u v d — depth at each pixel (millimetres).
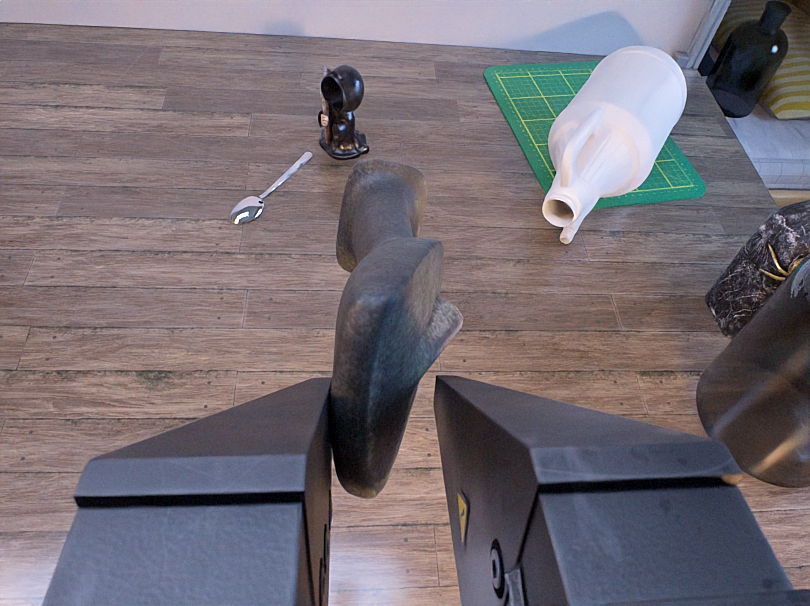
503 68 921
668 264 716
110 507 70
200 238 668
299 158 760
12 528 474
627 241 732
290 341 602
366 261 147
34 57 831
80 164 717
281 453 75
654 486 75
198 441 82
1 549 464
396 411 144
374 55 912
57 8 864
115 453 75
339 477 143
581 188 653
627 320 660
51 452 513
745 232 763
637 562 67
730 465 76
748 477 564
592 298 673
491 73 910
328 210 712
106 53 851
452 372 600
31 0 852
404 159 779
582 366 619
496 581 93
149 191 702
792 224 569
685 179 808
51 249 639
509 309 653
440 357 608
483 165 787
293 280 647
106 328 590
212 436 85
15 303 596
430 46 942
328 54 901
